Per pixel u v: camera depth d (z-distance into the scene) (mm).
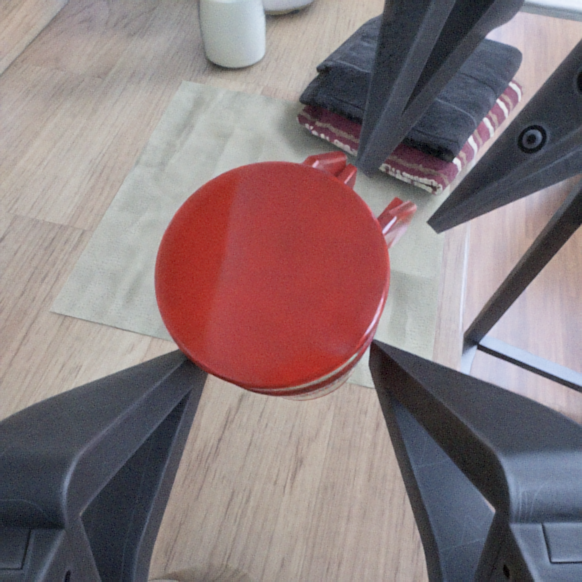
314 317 92
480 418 84
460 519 102
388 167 372
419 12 114
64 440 75
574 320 1369
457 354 309
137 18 487
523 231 1530
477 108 365
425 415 101
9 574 62
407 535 254
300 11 506
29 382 288
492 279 1430
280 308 93
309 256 95
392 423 125
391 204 118
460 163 361
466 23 132
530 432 78
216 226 97
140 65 448
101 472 78
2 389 285
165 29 480
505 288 965
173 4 503
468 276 1433
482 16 131
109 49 459
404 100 129
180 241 97
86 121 407
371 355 143
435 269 341
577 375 1133
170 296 95
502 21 141
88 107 416
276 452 273
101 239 343
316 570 244
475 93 371
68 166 379
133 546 97
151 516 103
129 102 421
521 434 78
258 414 284
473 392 97
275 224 97
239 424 280
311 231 96
